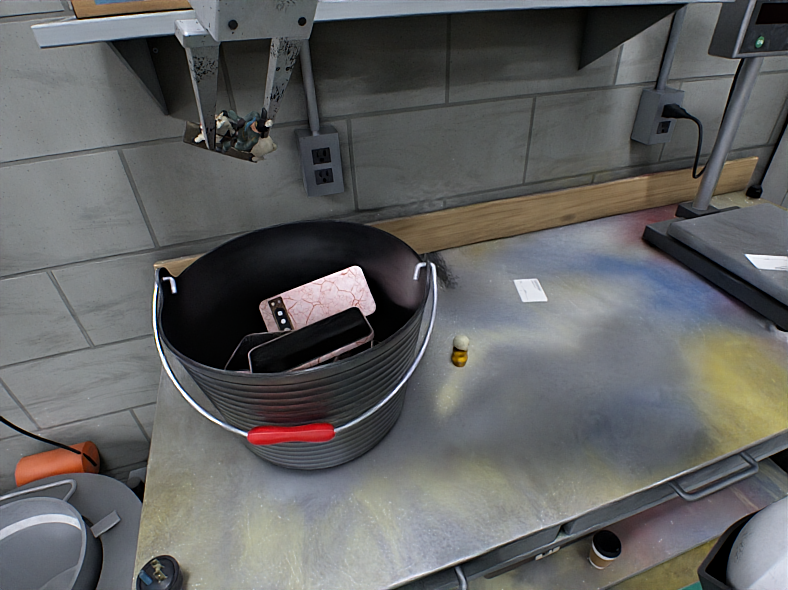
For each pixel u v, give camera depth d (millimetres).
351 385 474
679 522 1184
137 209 811
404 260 638
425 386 707
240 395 459
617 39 809
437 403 678
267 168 845
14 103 664
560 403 669
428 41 806
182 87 726
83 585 741
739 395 664
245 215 883
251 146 404
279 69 364
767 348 742
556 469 581
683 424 628
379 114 854
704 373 702
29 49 634
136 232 834
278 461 576
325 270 724
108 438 1088
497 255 1016
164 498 566
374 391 509
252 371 570
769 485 1252
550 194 1046
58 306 864
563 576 1092
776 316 768
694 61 1004
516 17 829
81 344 925
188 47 300
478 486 566
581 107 981
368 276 705
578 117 993
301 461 565
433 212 982
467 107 900
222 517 544
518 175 1031
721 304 843
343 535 522
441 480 575
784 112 1184
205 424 660
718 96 1082
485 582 1089
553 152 1025
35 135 696
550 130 990
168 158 780
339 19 510
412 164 933
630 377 704
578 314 836
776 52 809
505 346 773
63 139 712
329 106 817
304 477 585
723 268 860
